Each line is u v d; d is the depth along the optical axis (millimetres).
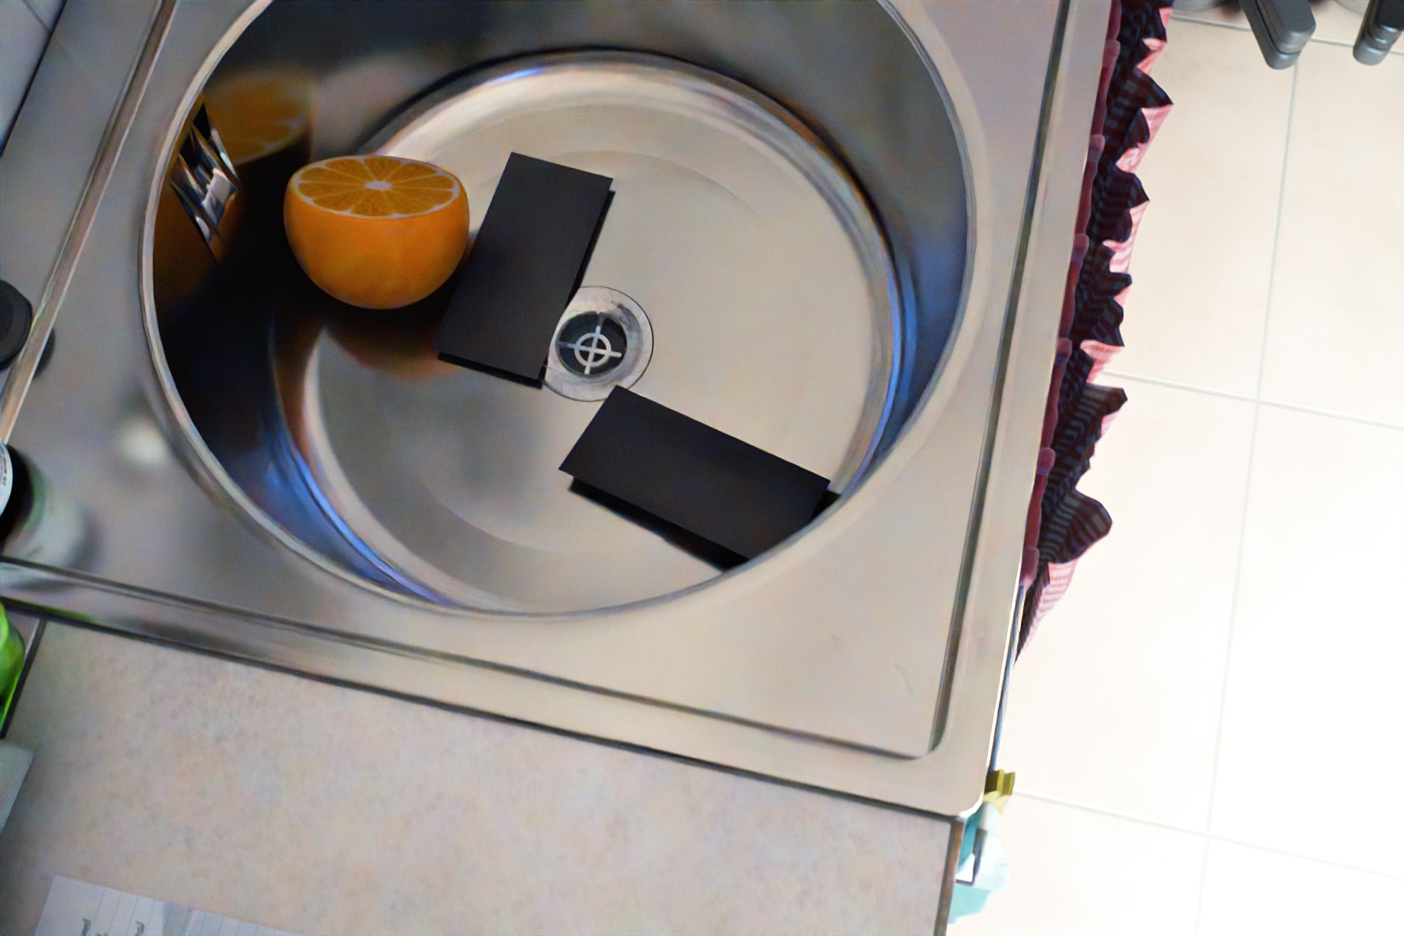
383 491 777
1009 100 659
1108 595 1441
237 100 718
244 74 714
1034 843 1369
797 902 550
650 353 795
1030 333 614
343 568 608
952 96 663
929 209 727
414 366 800
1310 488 1465
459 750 575
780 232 814
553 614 596
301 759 577
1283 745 1386
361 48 773
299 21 726
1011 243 637
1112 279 681
